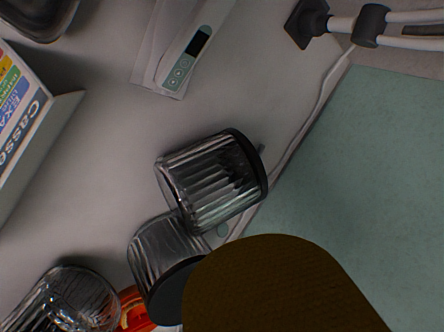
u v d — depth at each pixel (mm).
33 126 133
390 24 400
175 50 227
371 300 304
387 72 376
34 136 140
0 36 197
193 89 300
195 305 146
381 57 395
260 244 181
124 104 268
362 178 356
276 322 128
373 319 120
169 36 248
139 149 297
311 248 170
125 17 234
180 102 298
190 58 233
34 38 180
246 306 140
